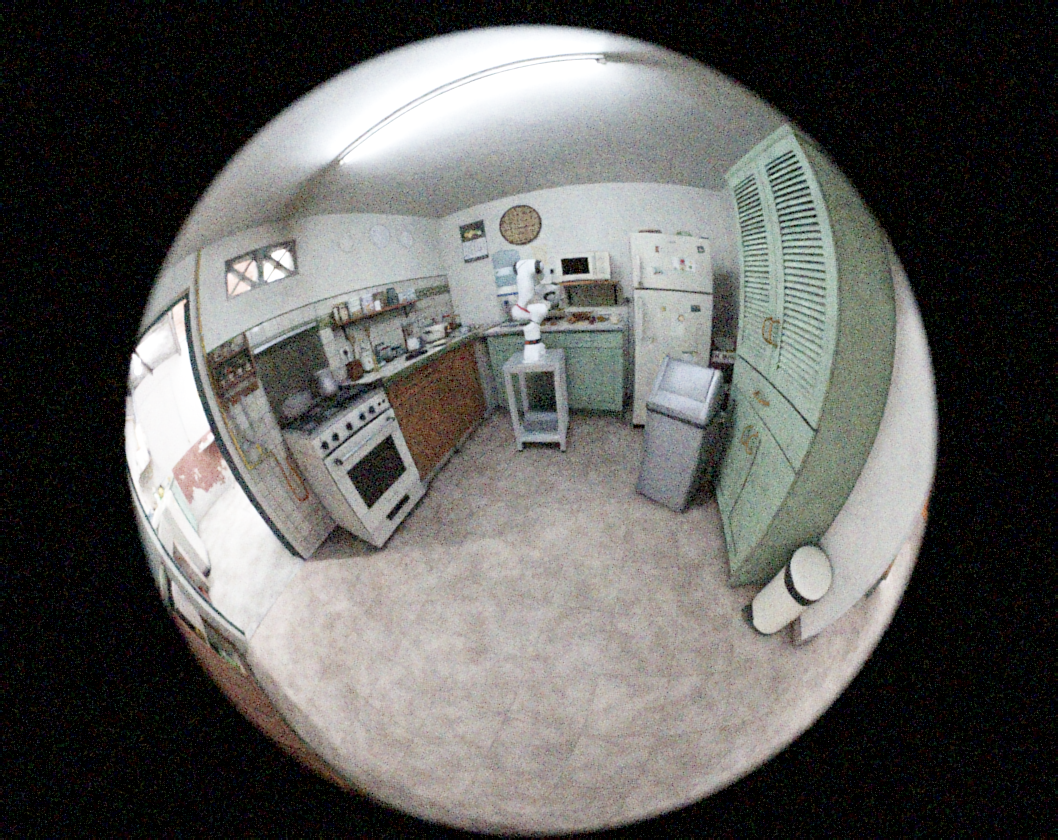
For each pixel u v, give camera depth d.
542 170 1.398
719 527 1.250
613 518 1.490
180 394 1.108
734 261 1.550
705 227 1.577
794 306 0.511
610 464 1.917
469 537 1.499
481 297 2.689
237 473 0.901
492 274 2.511
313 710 0.371
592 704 0.628
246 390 0.898
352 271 1.521
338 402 1.258
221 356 0.681
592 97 0.430
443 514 1.681
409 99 0.297
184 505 1.036
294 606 0.947
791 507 0.617
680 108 0.338
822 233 0.211
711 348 1.851
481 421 2.715
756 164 0.312
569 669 0.791
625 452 2.011
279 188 0.417
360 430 1.283
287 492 1.219
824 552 0.554
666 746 0.343
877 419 0.302
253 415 0.973
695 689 0.551
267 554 1.267
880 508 0.243
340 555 1.369
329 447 1.090
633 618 0.949
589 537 1.403
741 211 0.677
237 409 0.852
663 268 1.481
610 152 1.039
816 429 0.475
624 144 0.894
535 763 0.390
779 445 0.699
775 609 0.575
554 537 1.439
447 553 1.404
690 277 1.440
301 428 1.032
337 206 1.048
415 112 0.383
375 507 1.360
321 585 1.139
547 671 0.795
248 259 0.680
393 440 1.496
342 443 1.180
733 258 1.552
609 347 2.133
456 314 2.886
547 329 2.170
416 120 0.483
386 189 1.145
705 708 0.444
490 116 0.598
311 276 1.191
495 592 1.172
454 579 1.250
